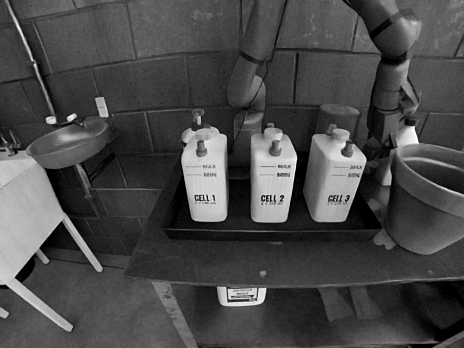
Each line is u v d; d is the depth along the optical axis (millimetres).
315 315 922
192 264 503
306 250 517
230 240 547
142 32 703
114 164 1044
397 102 476
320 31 662
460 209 335
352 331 843
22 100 867
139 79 803
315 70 740
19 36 685
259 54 528
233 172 767
